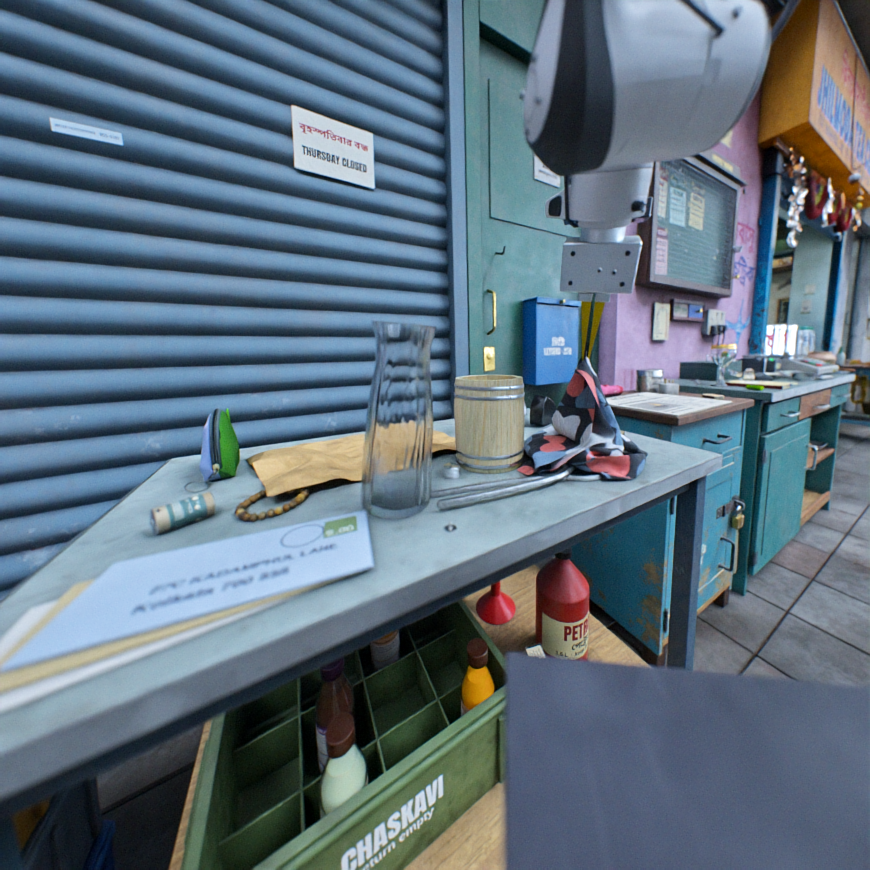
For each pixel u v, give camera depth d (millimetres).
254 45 764
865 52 2149
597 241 376
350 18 864
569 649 604
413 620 275
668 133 240
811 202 2108
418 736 497
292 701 566
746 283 2035
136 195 692
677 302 1581
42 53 607
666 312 1548
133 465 731
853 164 2271
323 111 858
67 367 663
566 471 418
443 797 414
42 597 232
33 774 146
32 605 225
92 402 687
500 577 323
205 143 745
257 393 842
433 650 616
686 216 1567
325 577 235
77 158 641
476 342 1117
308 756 498
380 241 970
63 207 633
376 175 935
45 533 660
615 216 344
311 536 288
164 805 657
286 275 846
